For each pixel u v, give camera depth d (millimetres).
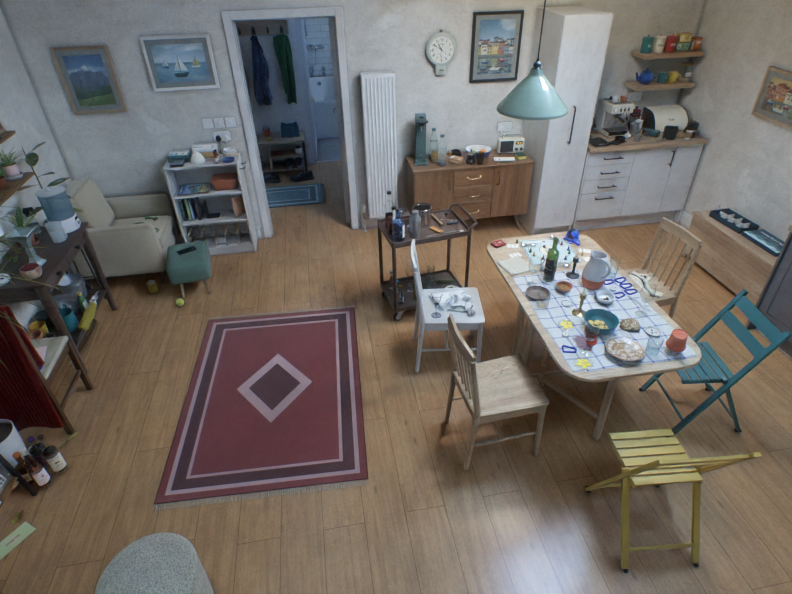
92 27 4112
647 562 2581
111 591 2121
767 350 2823
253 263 4986
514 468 3043
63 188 3734
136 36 4199
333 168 6976
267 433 3277
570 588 2484
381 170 5085
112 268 4500
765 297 3863
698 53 4894
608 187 5088
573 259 3297
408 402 3483
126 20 4126
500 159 5034
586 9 4448
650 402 3452
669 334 2873
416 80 4787
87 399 3548
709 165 5040
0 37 3881
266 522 2786
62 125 4472
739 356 3809
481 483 2964
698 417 3340
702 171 5141
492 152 5216
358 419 3361
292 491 2939
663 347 2785
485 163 4972
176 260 4356
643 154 4998
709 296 4434
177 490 2949
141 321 4259
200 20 4216
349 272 4829
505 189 5119
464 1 4484
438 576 2540
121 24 4135
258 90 6276
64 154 4607
